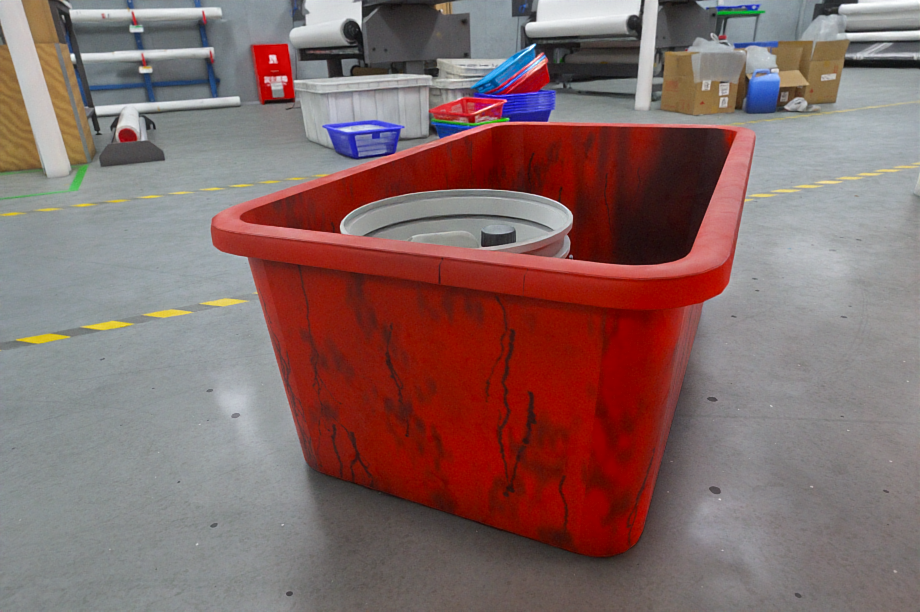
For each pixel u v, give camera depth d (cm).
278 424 95.0
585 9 578.1
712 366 106.3
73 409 101.4
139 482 83.4
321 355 72.0
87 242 193.3
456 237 96.5
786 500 75.4
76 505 79.6
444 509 74.4
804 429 88.6
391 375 68.3
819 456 82.9
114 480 84.0
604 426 58.8
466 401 65.0
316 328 70.3
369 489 80.2
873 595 62.3
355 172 93.3
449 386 65.2
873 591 62.8
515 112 365.3
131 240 193.5
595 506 63.8
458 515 73.9
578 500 64.2
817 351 109.8
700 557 67.7
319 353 72.0
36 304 145.8
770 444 85.7
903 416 90.6
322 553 70.4
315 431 78.9
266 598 64.9
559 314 55.4
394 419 71.3
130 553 71.5
